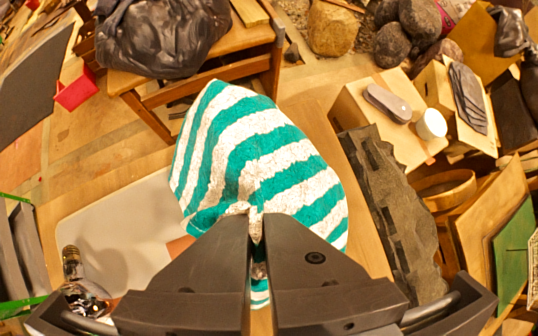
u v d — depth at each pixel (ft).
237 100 0.517
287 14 4.792
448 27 4.030
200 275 0.227
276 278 0.222
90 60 3.544
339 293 0.165
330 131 0.860
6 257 1.810
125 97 2.047
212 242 0.303
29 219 2.861
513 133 2.516
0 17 4.644
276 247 0.286
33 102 3.957
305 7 4.924
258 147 0.485
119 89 1.838
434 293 0.912
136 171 0.793
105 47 1.562
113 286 0.664
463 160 3.909
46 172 3.510
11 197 2.504
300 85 4.148
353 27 3.526
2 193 2.256
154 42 1.558
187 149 0.609
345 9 3.521
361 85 2.490
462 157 3.927
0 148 3.565
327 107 4.044
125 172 0.790
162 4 1.495
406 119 2.247
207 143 0.514
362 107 2.405
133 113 3.899
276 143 0.532
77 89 3.578
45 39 4.714
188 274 0.228
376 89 2.311
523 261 1.585
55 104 3.952
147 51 1.570
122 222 0.730
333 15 3.545
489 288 1.635
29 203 3.041
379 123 2.362
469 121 2.553
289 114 0.873
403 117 2.250
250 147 0.461
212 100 0.526
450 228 2.203
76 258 0.618
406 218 1.024
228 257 0.264
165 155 0.813
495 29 2.144
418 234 1.055
